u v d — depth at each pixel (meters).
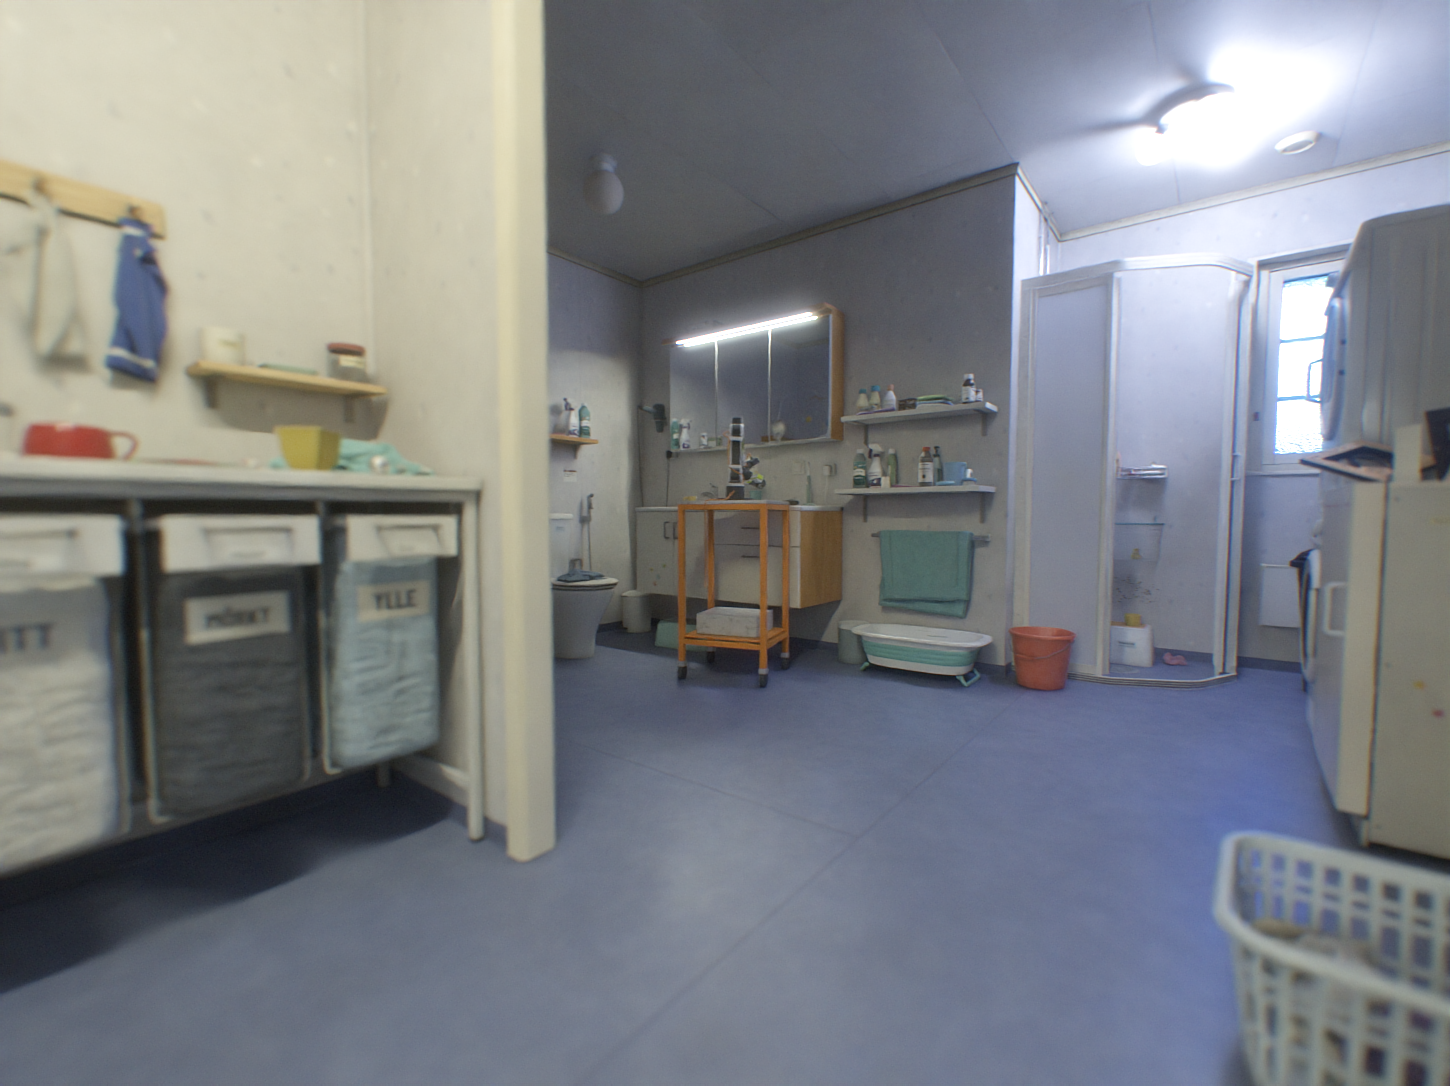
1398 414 1.913
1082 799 1.845
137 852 1.512
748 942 1.230
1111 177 3.218
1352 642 1.554
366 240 1.865
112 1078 0.934
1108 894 1.384
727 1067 0.952
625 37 2.270
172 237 1.527
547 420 1.531
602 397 4.410
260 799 1.706
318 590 1.481
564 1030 1.021
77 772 1.080
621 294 4.515
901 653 3.171
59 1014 1.054
